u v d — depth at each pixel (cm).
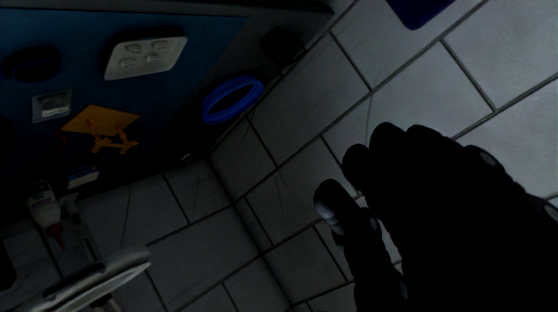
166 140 105.2
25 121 61.9
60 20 47.9
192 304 110.3
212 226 128.4
